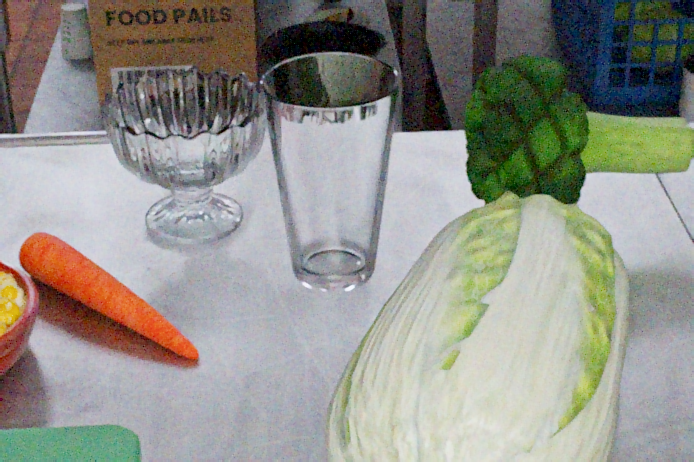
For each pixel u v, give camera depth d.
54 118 2.741
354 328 0.893
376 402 0.652
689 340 0.876
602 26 2.681
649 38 2.784
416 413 0.636
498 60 2.967
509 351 0.651
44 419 0.814
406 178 1.075
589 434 0.651
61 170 1.095
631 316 0.901
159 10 2.645
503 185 0.936
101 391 0.837
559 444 0.637
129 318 0.885
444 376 0.642
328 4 3.279
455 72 2.913
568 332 0.676
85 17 2.984
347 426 0.665
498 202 0.805
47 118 2.741
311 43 2.956
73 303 0.924
